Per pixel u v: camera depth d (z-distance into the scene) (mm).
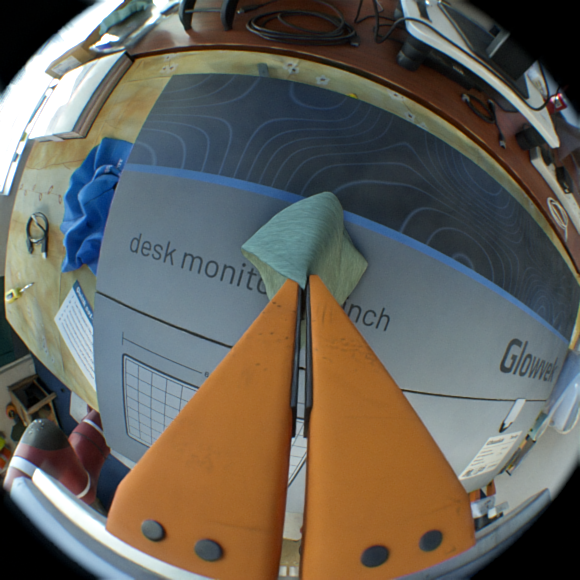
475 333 174
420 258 167
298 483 202
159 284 174
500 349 176
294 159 159
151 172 162
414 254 166
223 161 160
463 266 166
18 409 802
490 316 171
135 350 183
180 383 186
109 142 270
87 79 205
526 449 342
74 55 161
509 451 206
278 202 164
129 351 184
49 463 163
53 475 153
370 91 259
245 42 240
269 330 68
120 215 167
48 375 1220
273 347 62
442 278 168
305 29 215
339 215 136
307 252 106
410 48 181
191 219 167
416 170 156
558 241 271
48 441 201
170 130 156
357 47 236
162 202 165
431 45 144
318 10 215
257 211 165
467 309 171
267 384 50
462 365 179
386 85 262
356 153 157
